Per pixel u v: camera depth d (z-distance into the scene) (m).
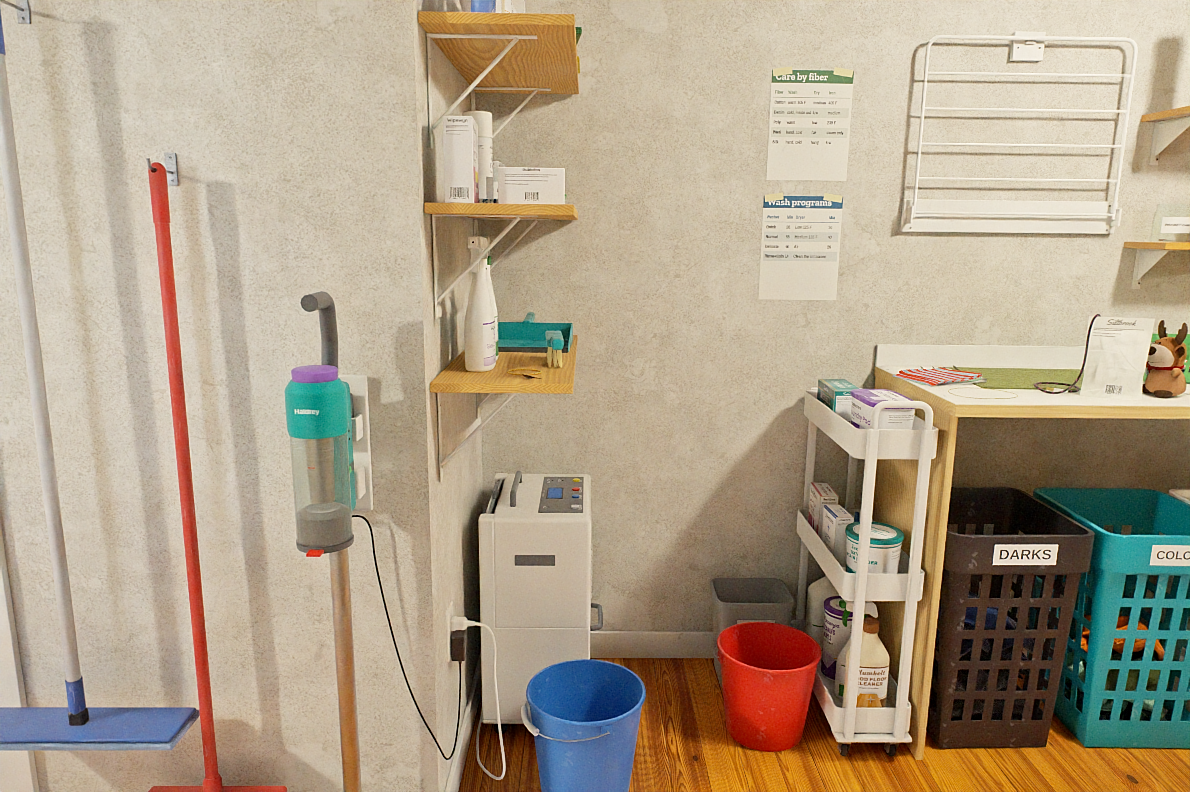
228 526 1.586
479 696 2.273
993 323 2.325
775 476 2.408
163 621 1.624
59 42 1.405
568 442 2.377
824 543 2.193
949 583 1.980
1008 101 2.203
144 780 1.695
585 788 1.805
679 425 2.372
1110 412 1.836
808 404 2.263
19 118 1.429
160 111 1.430
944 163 2.234
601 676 2.001
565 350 1.977
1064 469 2.417
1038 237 2.278
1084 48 2.179
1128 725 2.078
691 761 2.026
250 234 1.475
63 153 1.441
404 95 1.430
